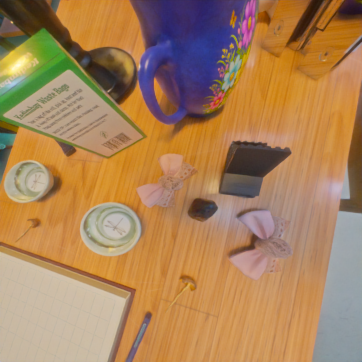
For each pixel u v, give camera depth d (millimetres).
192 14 66
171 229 165
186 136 174
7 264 192
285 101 155
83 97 101
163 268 162
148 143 183
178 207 166
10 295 186
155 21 73
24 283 183
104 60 210
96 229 173
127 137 166
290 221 142
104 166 193
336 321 848
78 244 188
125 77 199
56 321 168
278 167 149
